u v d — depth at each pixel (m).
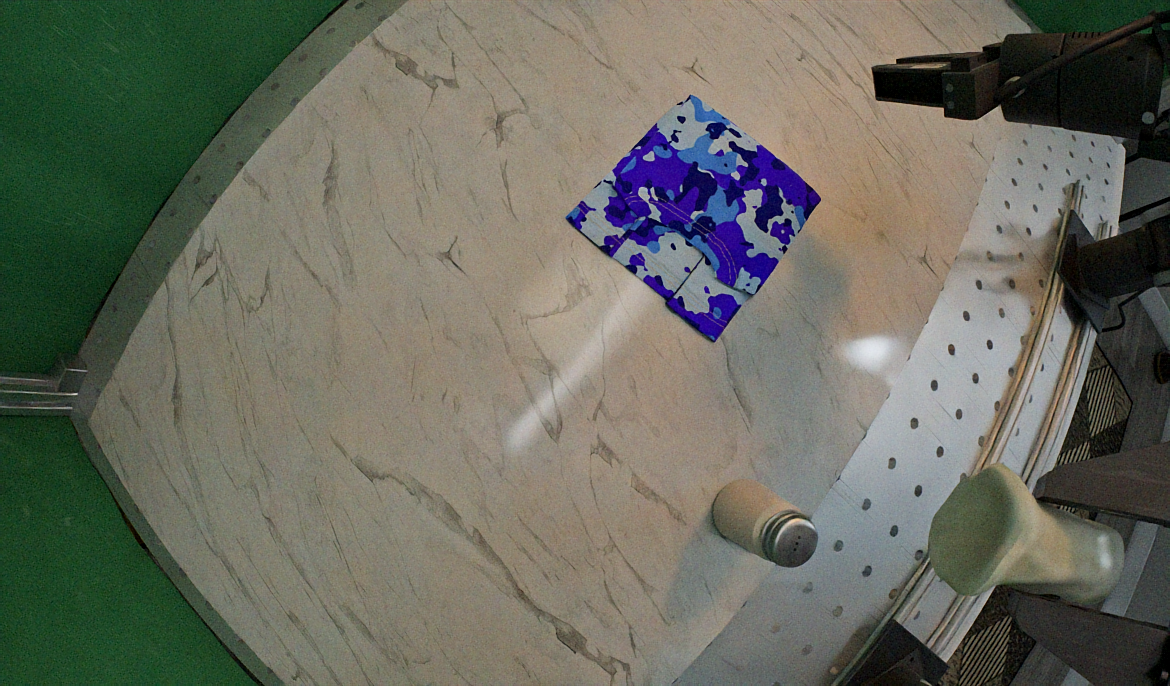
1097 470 0.112
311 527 0.367
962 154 0.406
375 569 0.364
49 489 0.292
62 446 0.345
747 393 0.379
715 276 0.381
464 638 0.357
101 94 0.256
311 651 0.354
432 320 0.386
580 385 0.380
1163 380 1.140
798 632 0.358
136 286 0.394
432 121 0.406
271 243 0.395
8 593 0.188
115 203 0.344
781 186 0.387
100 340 0.395
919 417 0.377
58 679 0.179
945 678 1.057
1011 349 0.384
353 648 0.355
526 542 0.367
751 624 0.359
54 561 0.251
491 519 0.369
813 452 0.373
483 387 0.380
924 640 0.353
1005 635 1.065
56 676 0.179
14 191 0.224
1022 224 0.400
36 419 0.327
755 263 0.380
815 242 0.392
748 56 0.415
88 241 0.332
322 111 0.410
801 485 0.370
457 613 0.360
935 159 0.404
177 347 0.385
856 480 0.372
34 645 0.179
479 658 0.355
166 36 0.280
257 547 0.364
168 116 0.340
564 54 0.414
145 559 0.355
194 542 0.364
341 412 0.378
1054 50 0.129
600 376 0.381
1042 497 0.131
